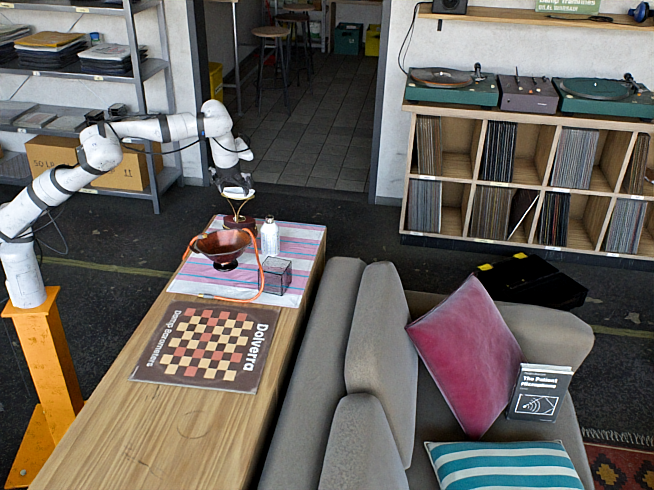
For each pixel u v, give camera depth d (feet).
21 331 6.020
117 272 10.252
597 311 9.615
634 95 9.246
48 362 6.279
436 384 6.218
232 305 5.400
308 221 11.921
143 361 4.755
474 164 10.134
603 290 10.118
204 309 5.341
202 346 4.922
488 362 5.734
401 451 4.959
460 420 5.526
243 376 4.637
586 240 10.756
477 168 10.025
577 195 11.177
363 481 3.744
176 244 11.070
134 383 4.568
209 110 5.193
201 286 5.658
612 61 10.317
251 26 22.129
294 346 5.386
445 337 5.567
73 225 11.579
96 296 9.659
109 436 4.134
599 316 9.505
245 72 20.867
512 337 6.124
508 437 5.641
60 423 6.784
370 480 3.815
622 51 10.204
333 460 3.897
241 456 4.016
